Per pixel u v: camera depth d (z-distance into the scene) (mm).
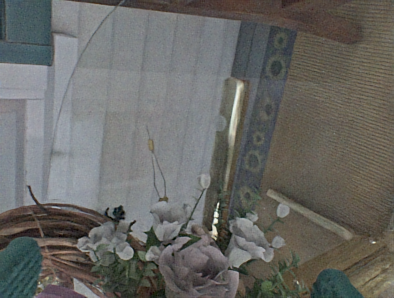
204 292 262
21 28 842
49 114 978
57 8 933
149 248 282
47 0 857
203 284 272
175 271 277
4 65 883
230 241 302
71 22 961
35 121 995
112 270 286
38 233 380
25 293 105
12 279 96
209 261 294
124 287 281
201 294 269
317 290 116
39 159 1040
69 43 919
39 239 360
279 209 338
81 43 1007
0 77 887
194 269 294
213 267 286
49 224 391
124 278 312
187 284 260
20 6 826
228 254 301
